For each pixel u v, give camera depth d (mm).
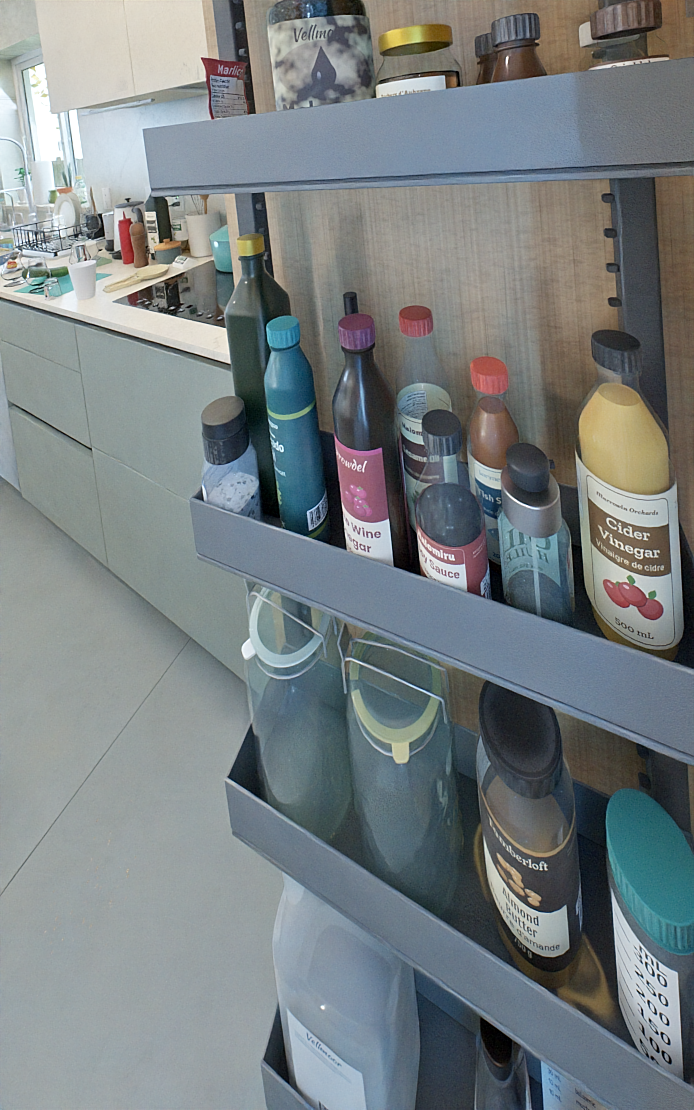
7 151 2885
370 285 520
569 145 260
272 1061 478
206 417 424
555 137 263
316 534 408
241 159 360
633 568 299
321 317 553
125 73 1406
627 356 302
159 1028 640
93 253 1710
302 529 403
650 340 360
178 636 1149
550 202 431
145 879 771
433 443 331
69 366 1254
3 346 1505
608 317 419
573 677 289
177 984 672
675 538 299
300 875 412
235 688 1028
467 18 446
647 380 363
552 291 438
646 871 317
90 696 1041
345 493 359
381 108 306
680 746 266
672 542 297
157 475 1063
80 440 1265
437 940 354
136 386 1072
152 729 970
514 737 365
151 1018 647
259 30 550
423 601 329
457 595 317
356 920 390
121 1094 597
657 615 297
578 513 393
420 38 309
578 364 434
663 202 392
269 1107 465
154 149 399
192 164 383
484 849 383
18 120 2952
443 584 323
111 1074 611
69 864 796
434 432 333
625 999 326
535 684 300
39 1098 600
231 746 930
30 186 2514
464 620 317
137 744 948
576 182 420
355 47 336
